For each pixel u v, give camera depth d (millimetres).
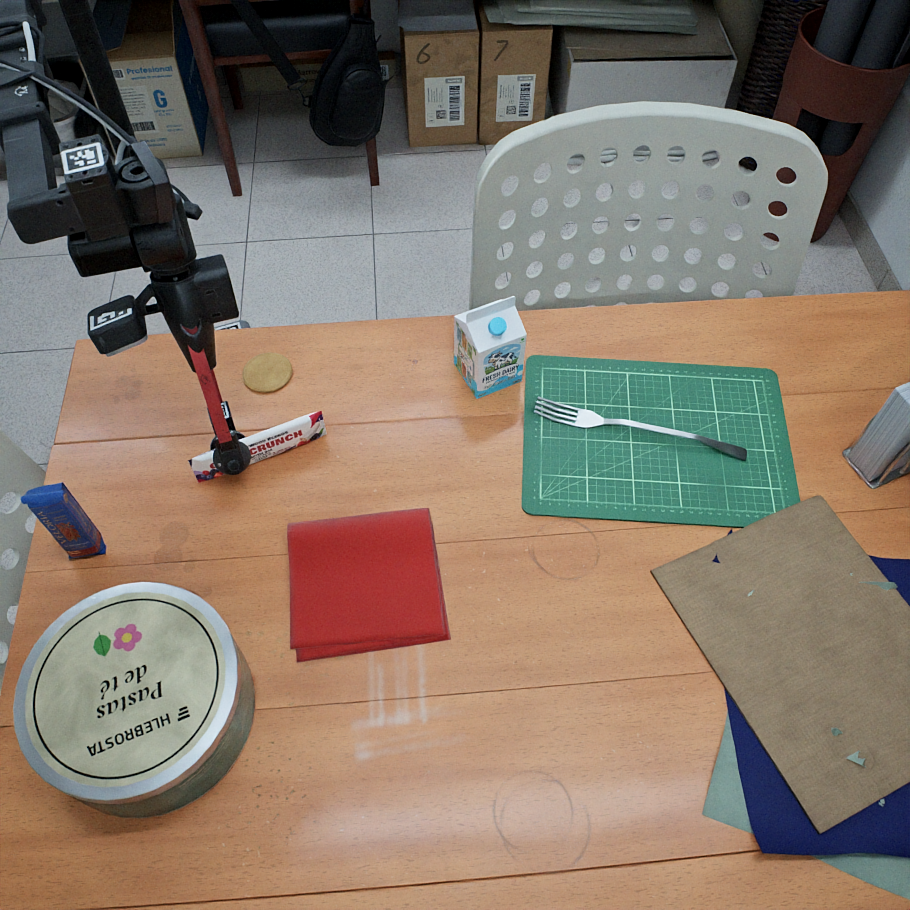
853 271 2139
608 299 1292
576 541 872
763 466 919
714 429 947
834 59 1859
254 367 992
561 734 762
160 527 880
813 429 951
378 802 729
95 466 922
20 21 756
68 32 2409
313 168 2360
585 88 2225
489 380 956
